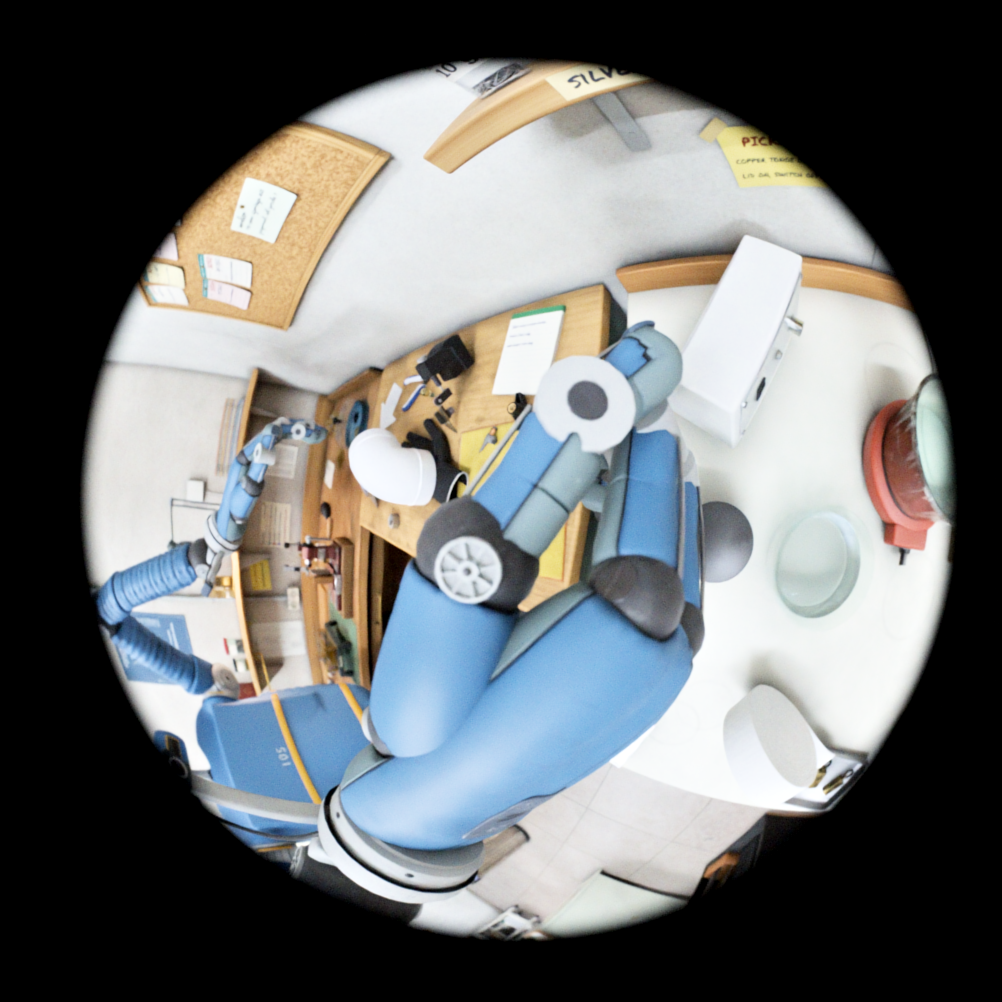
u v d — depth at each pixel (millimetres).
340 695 636
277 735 420
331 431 1111
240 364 714
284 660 1116
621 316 417
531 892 1163
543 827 1277
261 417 981
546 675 64
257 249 220
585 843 1054
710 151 93
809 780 81
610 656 62
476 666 70
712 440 283
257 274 280
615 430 80
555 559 381
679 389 208
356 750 501
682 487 92
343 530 976
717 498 278
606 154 141
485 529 77
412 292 438
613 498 92
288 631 1147
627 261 303
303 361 764
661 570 71
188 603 722
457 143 60
